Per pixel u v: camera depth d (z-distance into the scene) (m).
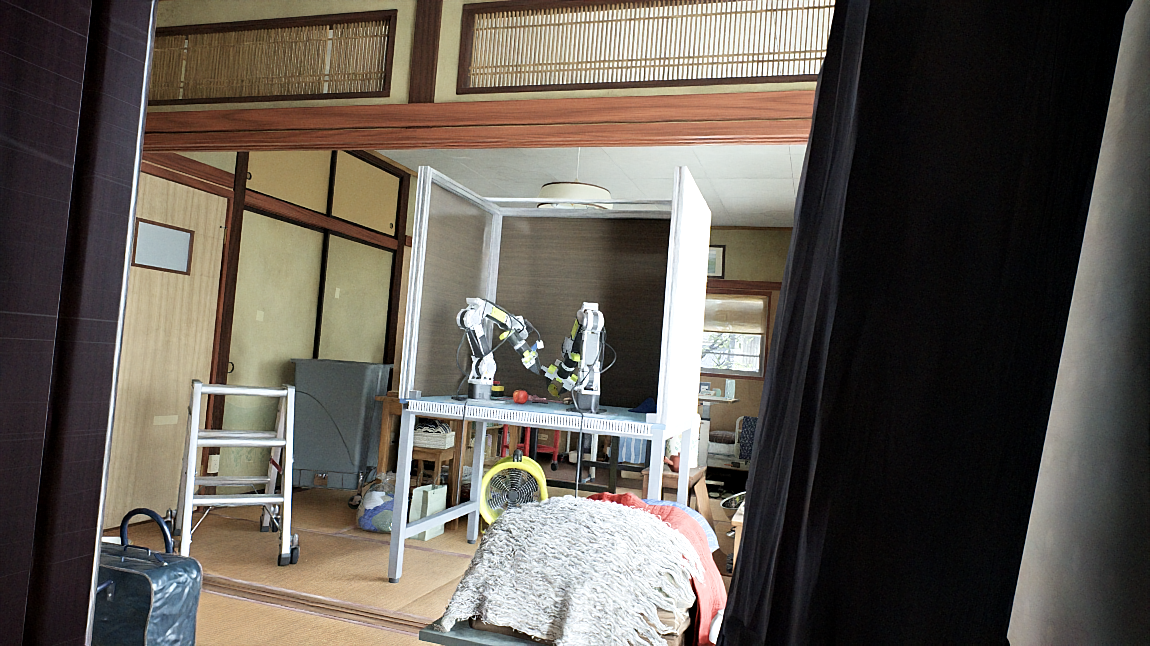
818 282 0.395
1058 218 0.443
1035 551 0.575
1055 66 0.401
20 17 0.226
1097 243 0.539
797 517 0.390
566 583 1.716
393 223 5.899
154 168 3.754
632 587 1.677
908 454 0.367
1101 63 0.459
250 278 4.510
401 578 3.251
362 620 2.717
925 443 0.370
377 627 2.659
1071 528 0.507
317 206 5.062
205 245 4.114
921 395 0.366
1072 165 0.447
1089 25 0.431
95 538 0.261
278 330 4.772
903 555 0.372
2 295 0.226
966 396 0.384
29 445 0.237
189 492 3.156
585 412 2.994
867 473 0.370
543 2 2.674
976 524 0.420
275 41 3.064
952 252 0.363
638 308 3.816
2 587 0.232
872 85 0.368
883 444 0.368
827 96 0.403
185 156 3.945
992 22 0.359
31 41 0.230
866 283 0.372
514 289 4.011
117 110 0.259
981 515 0.423
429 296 3.408
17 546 0.235
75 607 0.255
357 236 5.417
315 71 2.992
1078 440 0.518
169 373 3.937
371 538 3.882
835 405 0.374
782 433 0.405
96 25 0.251
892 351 0.367
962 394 0.381
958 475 0.391
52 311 0.241
